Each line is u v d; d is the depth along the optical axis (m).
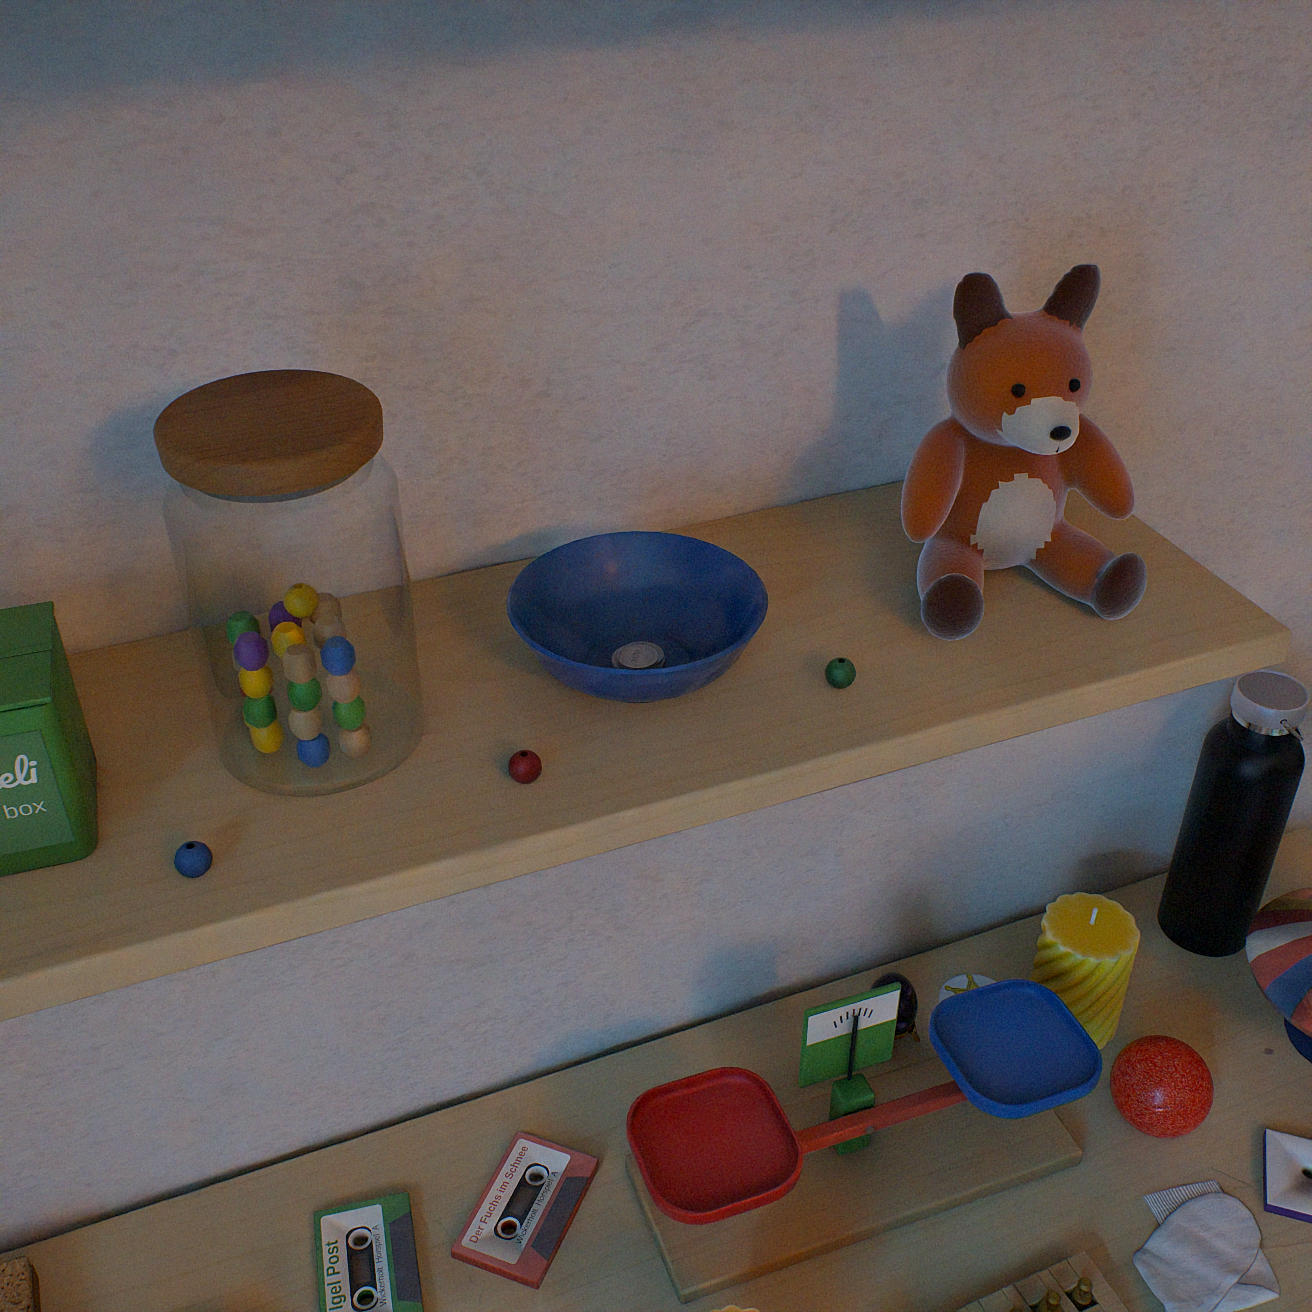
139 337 0.689
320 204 0.688
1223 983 1.151
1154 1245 0.960
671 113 0.732
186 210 0.666
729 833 1.034
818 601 0.800
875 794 1.073
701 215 0.768
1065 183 0.847
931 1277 0.944
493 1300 0.931
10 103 0.616
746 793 0.679
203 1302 0.929
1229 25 0.833
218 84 0.643
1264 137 0.886
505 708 0.720
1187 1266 0.944
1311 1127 1.040
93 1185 0.976
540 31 0.685
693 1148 0.922
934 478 0.756
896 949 1.186
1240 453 1.029
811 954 1.146
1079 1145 1.027
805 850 1.076
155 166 0.651
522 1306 0.927
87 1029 0.902
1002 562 0.798
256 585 0.783
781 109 0.753
